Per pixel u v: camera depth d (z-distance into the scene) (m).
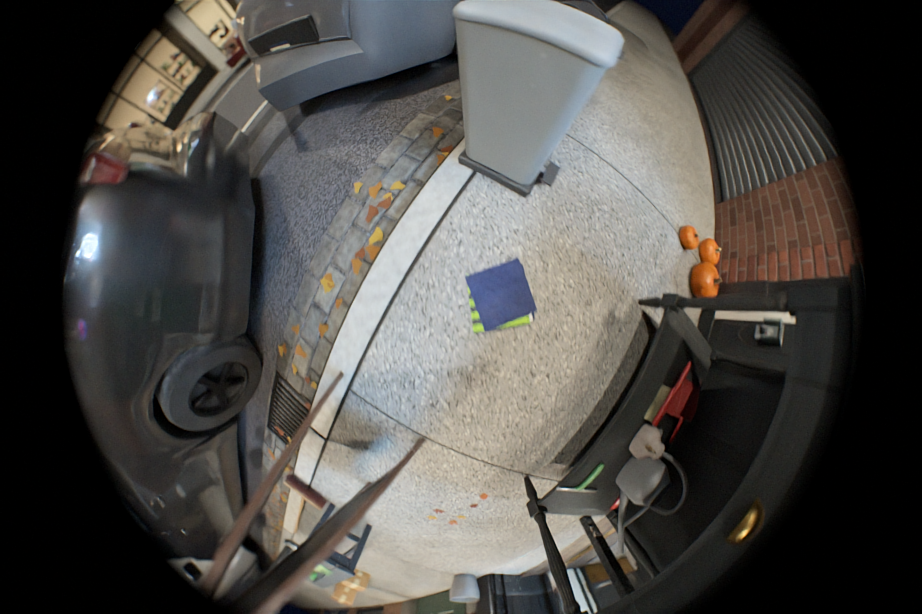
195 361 0.319
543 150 0.448
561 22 0.128
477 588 0.440
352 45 0.400
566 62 0.180
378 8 0.269
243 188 0.475
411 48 0.527
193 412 0.282
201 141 0.246
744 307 0.198
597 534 0.466
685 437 0.430
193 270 0.278
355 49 0.421
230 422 0.525
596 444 0.478
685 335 0.488
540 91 0.271
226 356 0.494
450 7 0.370
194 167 0.222
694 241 0.615
